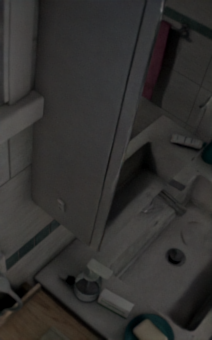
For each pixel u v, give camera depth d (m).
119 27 0.412
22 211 0.767
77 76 0.497
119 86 0.461
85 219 0.678
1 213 0.703
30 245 0.897
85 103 0.516
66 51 0.484
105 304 0.986
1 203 0.684
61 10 0.450
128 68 0.437
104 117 0.507
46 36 0.491
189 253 1.298
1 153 0.598
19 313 0.915
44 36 0.493
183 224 1.370
